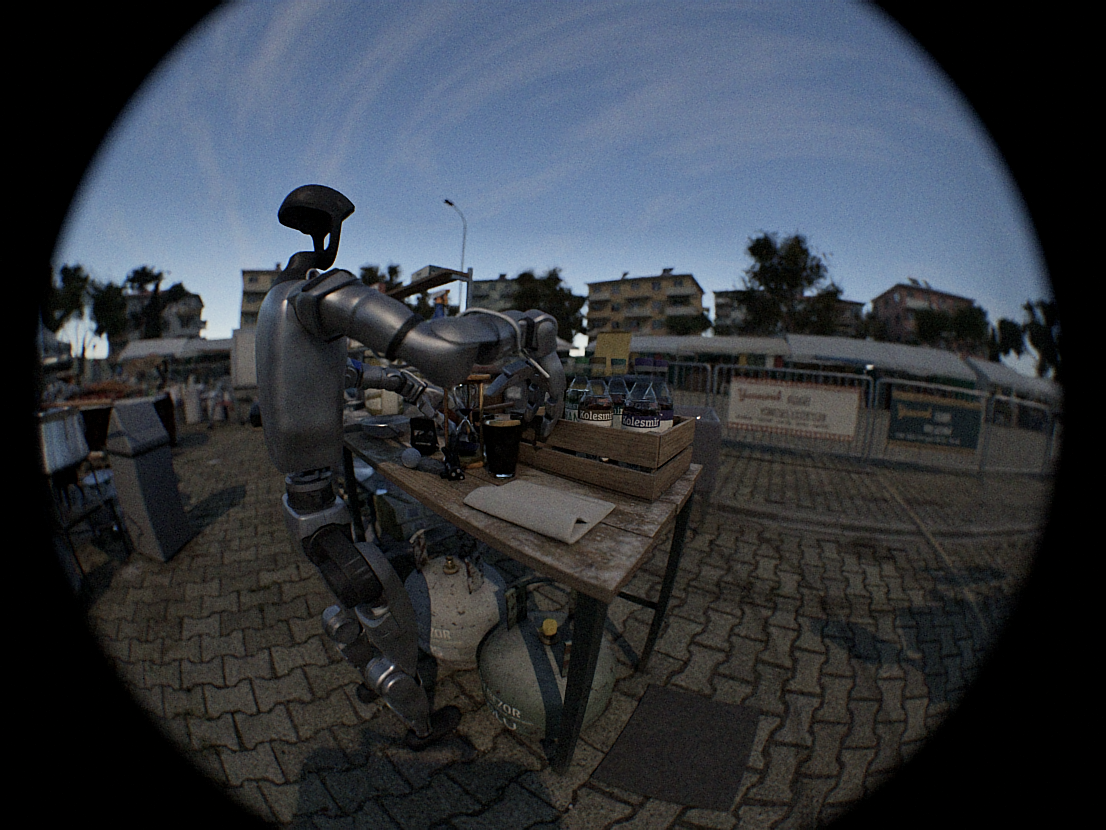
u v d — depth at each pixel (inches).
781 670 23.29
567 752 13.70
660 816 7.70
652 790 11.41
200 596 22.58
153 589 14.95
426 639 27.63
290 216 13.40
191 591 22.00
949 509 38.41
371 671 15.61
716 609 39.84
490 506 17.14
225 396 174.30
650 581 49.98
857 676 15.08
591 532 15.59
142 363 88.60
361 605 15.75
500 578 36.13
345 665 25.21
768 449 138.00
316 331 12.49
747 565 50.43
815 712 13.76
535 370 20.55
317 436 14.72
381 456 26.37
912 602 20.45
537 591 48.14
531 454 25.60
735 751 13.53
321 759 9.69
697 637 34.34
